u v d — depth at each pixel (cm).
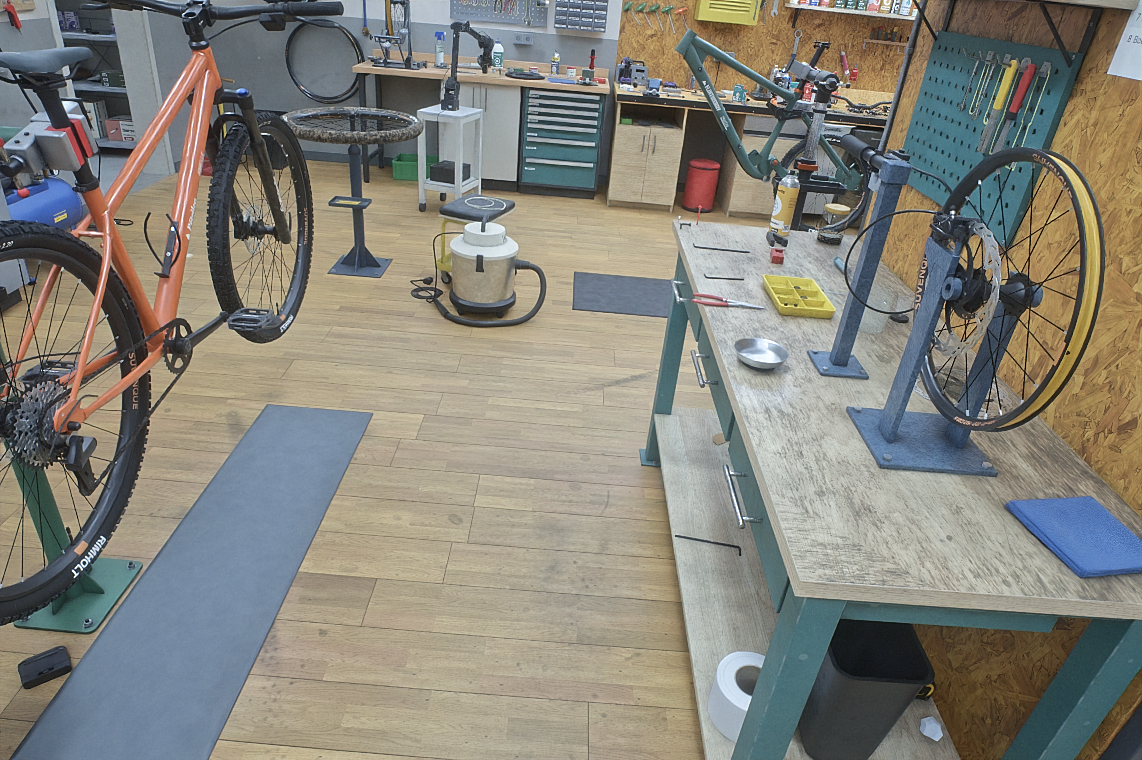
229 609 191.8
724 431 151.9
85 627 181.8
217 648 180.7
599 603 205.2
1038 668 130.6
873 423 126.9
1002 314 111.9
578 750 165.4
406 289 389.0
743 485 134.0
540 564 216.9
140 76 506.9
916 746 148.2
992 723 142.2
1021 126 146.3
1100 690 106.7
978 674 148.4
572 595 207.1
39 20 393.6
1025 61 145.9
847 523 103.7
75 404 128.3
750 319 165.2
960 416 110.4
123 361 155.8
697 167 549.3
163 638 181.8
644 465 264.9
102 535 149.5
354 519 227.5
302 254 256.9
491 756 162.4
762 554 119.0
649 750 166.8
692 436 244.8
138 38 494.3
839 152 529.8
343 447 259.4
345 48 570.0
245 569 204.7
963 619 109.6
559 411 293.4
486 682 179.4
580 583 211.4
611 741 168.0
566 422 286.6
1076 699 108.8
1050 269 136.8
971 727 148.9
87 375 151.2
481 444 268.8
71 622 182.8
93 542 147.2
